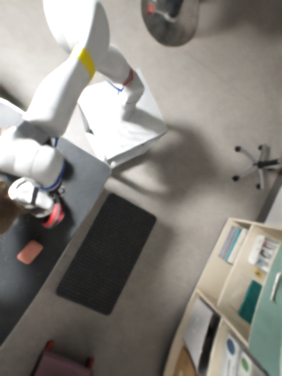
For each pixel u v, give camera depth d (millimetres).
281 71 2333
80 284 1757
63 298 1732
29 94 1764
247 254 1671
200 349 1598
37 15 1822
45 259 954
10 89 1737
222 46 2199
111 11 1959
